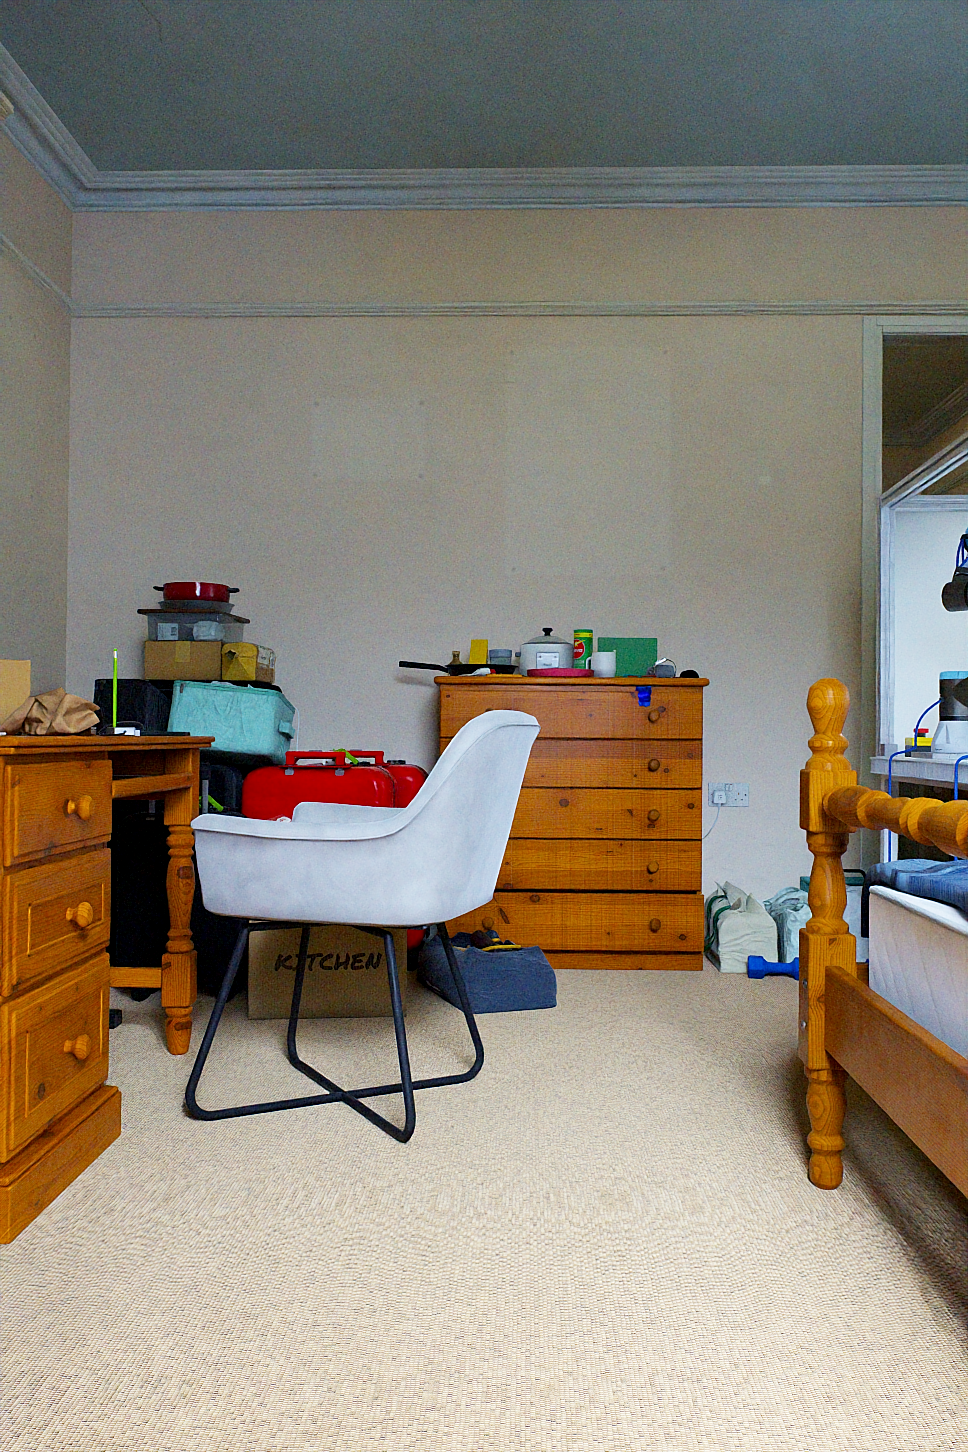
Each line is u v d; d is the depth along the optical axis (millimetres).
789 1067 2739
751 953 3832
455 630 4378
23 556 4047
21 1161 1835
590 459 4371
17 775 1804
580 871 3858
